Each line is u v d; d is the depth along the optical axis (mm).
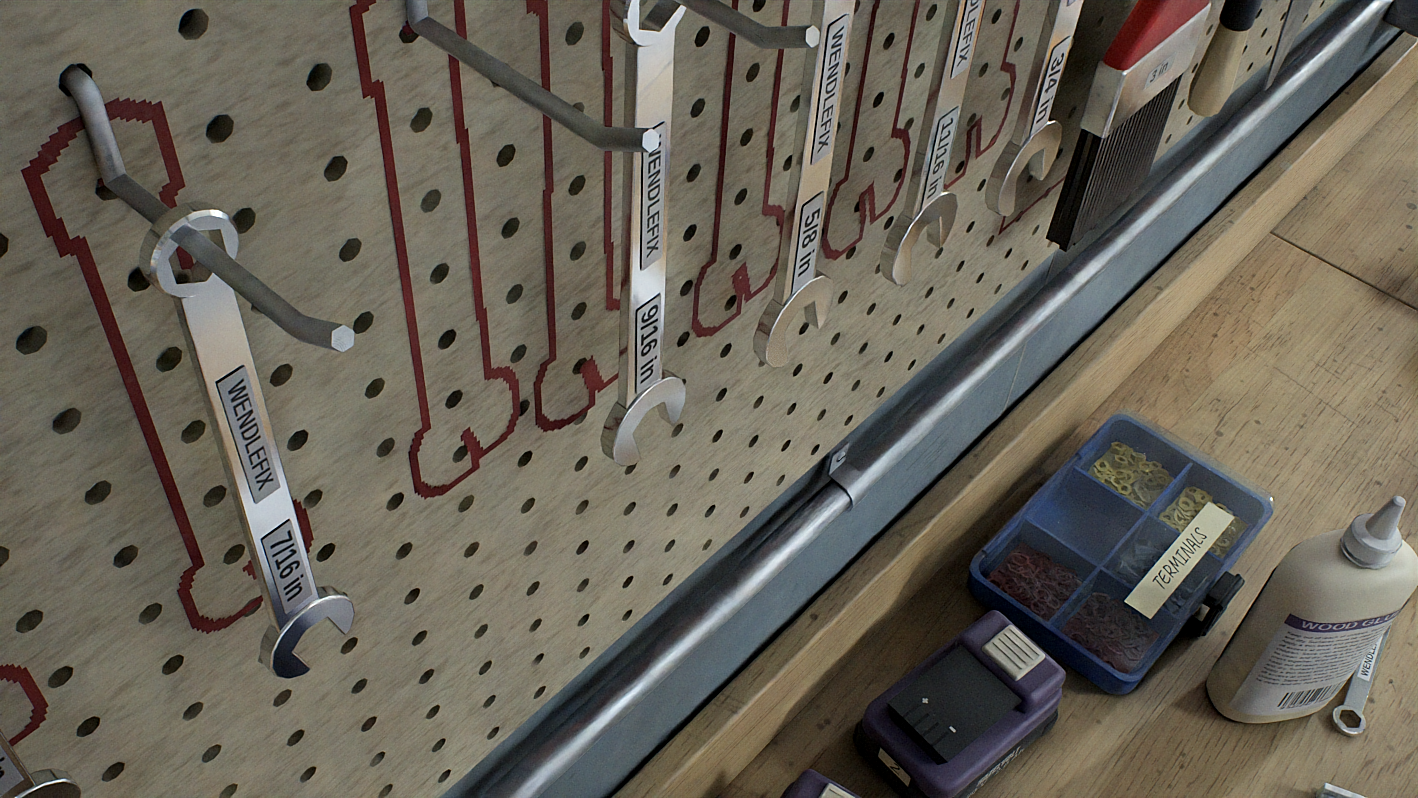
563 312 437
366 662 462
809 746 916
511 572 505
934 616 986
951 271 683
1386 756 933
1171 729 938
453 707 529
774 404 605
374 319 368
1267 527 1052
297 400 363
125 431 322
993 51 578
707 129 442
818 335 601
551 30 359
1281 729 942
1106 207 701
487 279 397
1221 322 1192
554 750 652
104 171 274
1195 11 641
